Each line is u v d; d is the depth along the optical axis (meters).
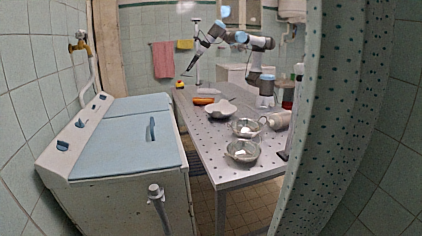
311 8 0.217
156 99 0.991
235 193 1.367
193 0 1.863
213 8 1.963
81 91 0.707
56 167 0.386
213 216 1.169
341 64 0.248
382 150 0.370
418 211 0.244
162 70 2.030
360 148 0.366
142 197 0.484
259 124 0.839
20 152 0.322
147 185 0.471
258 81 1.056
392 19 0.228
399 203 0.305
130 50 1.904
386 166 0.356
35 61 0.410
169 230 0.515
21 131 0.338
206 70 2.267
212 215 1.177
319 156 0.322
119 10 1.678
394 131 0.332
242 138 0.792
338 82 0.260
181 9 1.873
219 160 0.651
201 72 2.260
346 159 0.353
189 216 0.574
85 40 0.798
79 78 0.771
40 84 0.444
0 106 0.262
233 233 1.035
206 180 1.517
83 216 0.455
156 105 0.897
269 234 0.411
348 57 0.241
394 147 0.333
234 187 0.588
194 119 0.990
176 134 0.644
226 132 0.846
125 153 0.515
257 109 1.077
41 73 0.448
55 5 0.485
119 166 0.457
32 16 0.358
